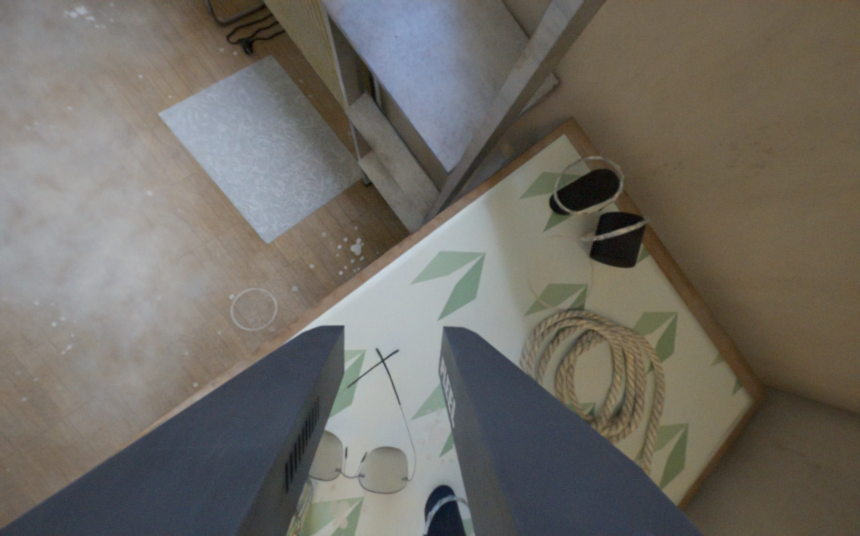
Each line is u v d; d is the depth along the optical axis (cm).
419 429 25.0
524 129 42.2
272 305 95.5
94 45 92.9
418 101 33.9
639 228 24.6
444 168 34.9
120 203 89.8
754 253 26.7
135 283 88.4
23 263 83.4
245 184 97.6
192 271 91.8
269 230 97.7
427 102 33.8
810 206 21.4
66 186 87.4
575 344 29.0
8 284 82.2
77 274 85.7
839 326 24.7
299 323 24.0
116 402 84.4
